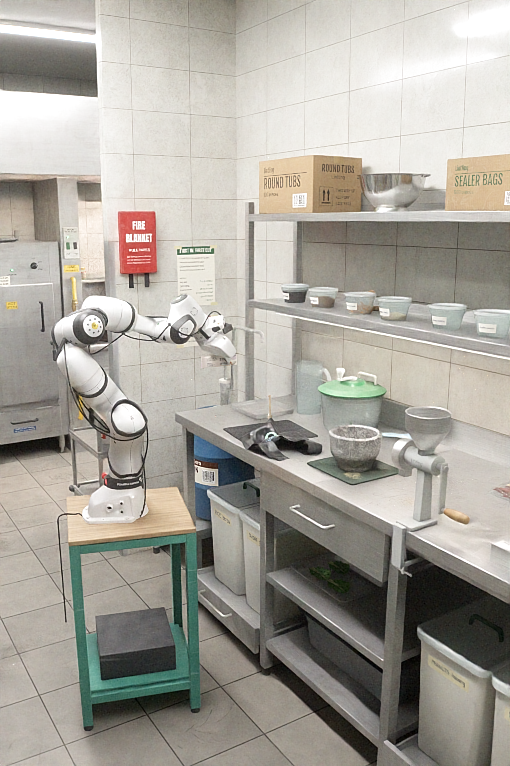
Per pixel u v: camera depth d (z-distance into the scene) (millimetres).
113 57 3093
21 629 2947
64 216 4854
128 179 3244
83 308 2272
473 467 2292
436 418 1744
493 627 1919
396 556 1843
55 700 2500
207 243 3526
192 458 3010
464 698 1858
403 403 2708
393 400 2754
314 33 2879
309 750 2260
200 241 3503
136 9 3103
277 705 2481
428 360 2567
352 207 2684
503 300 2249
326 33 2815
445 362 2497
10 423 4933
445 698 1923
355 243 2832
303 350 3231
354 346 2917
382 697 2039
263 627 2602
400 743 2049
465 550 1710
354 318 2431
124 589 3285
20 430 4981
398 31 2481
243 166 3473
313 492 2164
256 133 3339
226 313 3663
